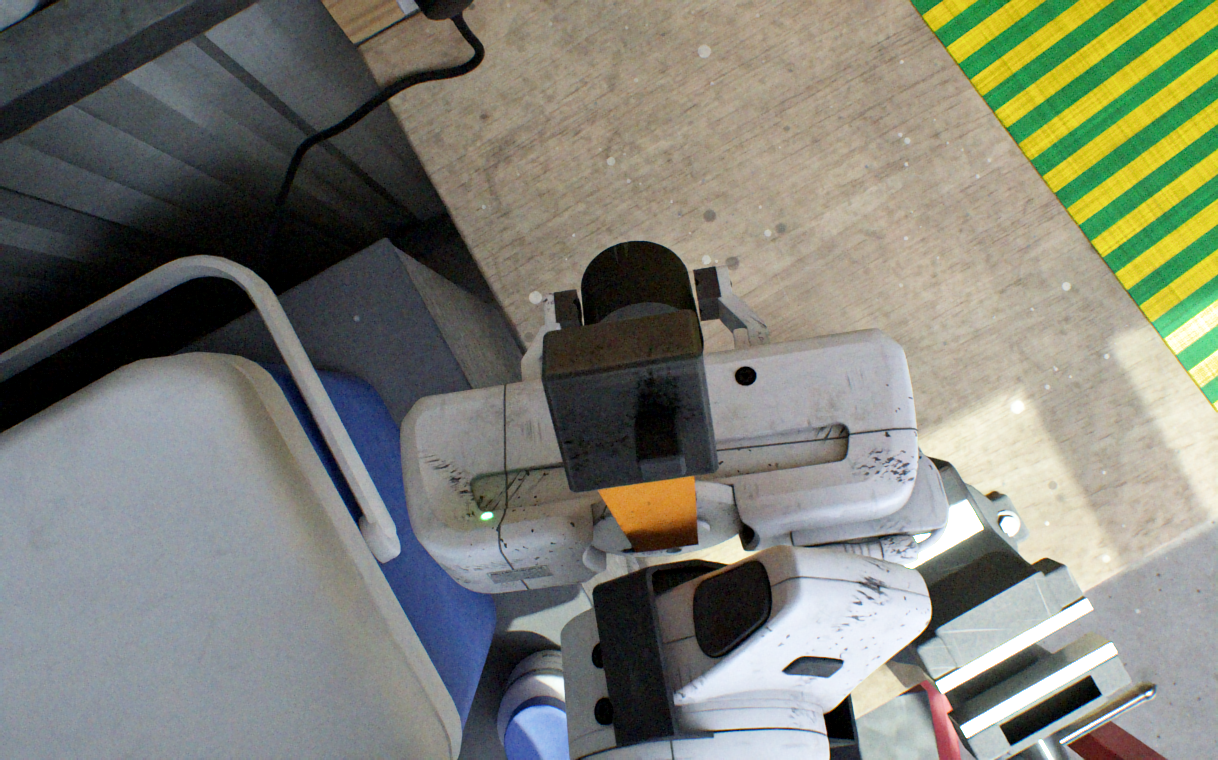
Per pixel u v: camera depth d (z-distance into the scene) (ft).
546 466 1.295
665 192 2.424
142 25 1.973
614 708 1.064
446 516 1.257
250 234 3.984
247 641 1.477
